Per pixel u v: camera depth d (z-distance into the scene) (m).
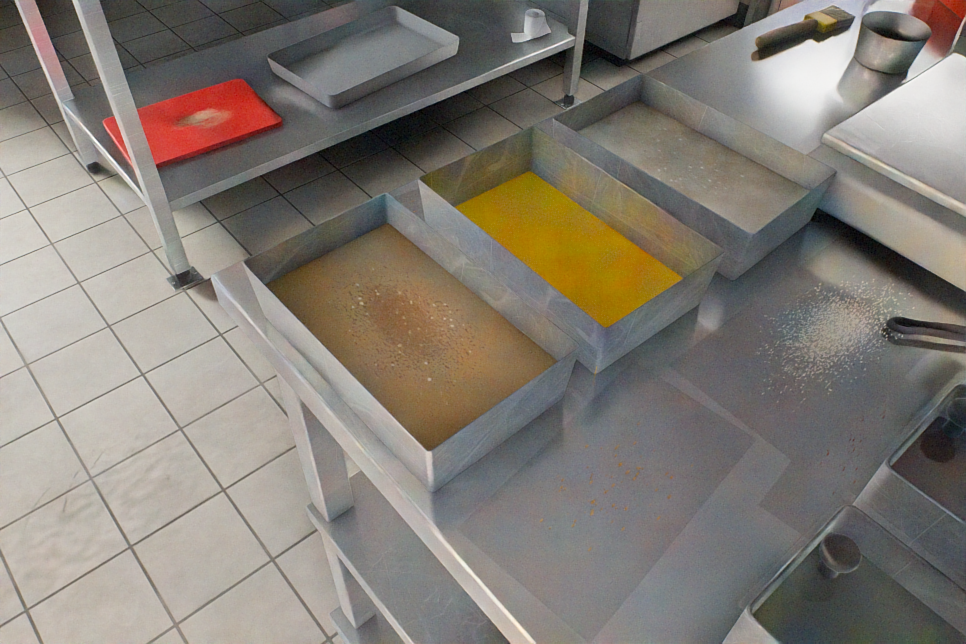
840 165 0.760
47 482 1.576
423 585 0.899
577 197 0.780
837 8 1.123
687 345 0.672
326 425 0.638
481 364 0.604
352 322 0.628
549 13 2.952
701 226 0.720
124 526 1.513
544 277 0.708
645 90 0.877
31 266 2.019
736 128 0.811
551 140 0.776
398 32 2.440
